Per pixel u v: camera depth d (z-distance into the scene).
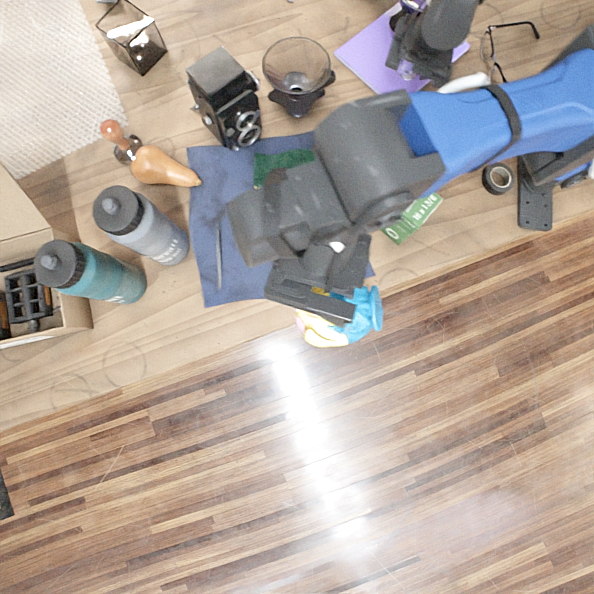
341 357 1.469
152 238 0.478
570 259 1.518
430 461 1.440
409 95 0.225
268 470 1.429
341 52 0.651
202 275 0.621
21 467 1.410
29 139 0.639
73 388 0.604
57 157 0.637
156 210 0.473
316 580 1.393
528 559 1.410
